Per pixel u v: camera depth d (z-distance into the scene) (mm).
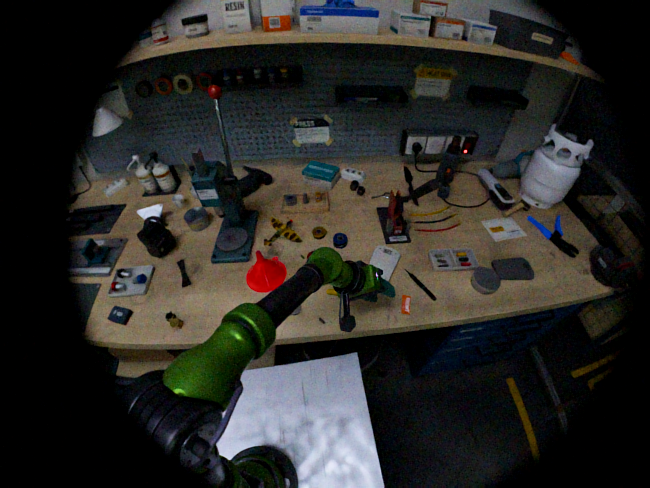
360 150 1135
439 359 1099
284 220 923
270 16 620
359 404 636
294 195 964
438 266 806
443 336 951
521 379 1383
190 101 882
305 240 862
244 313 263
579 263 846
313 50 826
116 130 894
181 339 612
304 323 667
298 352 1459
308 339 658
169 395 180
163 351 1092
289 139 1055
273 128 1011
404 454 1134
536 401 1293
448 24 657
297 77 883
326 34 619
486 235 919
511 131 1175
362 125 1051
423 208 1004
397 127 1076
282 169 1142
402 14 632
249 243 814
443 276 789
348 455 556
